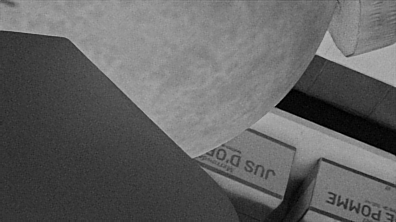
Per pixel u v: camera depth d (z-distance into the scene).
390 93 1.728
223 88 0.181
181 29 0.167
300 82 1.786
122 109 0.051
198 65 0.173
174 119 0.182
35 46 0.057
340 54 0.311
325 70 1.729
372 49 0.228
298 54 0.195
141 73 0.169
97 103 0.051
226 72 0.178
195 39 0.169
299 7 0.183
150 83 0.171
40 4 0.162
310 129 1.714
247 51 0.178
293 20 0.183
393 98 1.739
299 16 0.185
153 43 0.166
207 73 0.175
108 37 0.164
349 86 1.749
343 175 1.773
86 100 0.050
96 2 0.161
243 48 0.176
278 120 1.720
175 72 0.172
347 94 1.773
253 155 1.740
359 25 0.215
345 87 1.756
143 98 0.173
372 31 0.218
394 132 1.834
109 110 0.050
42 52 0.056
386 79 0.315
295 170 1.860
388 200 1.764
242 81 0.183
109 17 0.163
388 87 1.714
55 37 0.061
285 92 0.207
